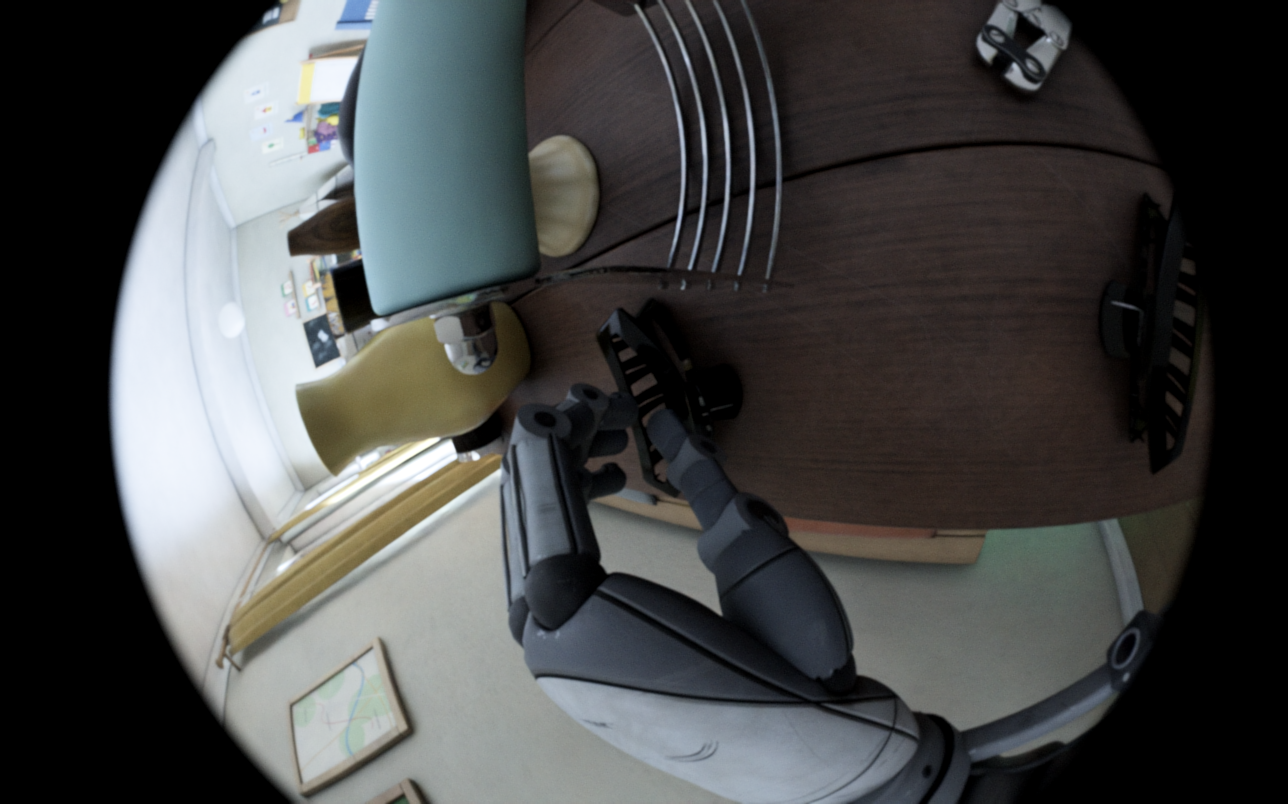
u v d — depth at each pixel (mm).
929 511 125
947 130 62
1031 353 74
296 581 591
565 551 60
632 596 53
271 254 1961
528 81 146
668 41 97
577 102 139
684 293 160
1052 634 151
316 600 644
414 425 185
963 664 231
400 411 174
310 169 1818
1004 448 92
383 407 165
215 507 596
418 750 238
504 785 215
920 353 106
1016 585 277
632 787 230
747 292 141
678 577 642
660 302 171
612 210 162
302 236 68
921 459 120
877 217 95
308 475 2576
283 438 2313
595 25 105
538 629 52
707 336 163
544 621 51
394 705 316
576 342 225
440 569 823
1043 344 69
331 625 534
